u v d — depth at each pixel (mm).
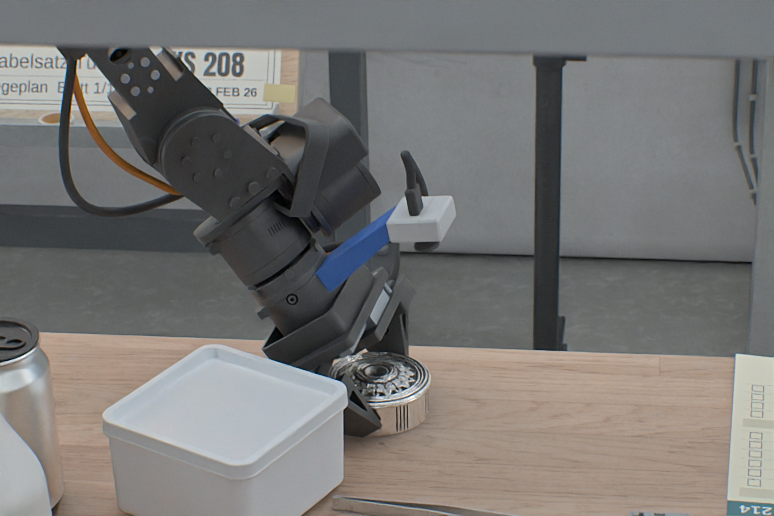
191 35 553
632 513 1152
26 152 3593
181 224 3090
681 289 3440
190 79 1232
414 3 541
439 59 3418
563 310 3379
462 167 3503
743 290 3430
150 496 1218
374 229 1275
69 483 1281
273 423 1216
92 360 1431
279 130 1310
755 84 3353
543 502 1248
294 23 548
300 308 1303
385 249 3472
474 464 1290
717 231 3498
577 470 1281
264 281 1337
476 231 3555
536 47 543
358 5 544
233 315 3391
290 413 1227
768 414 1338
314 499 1240
